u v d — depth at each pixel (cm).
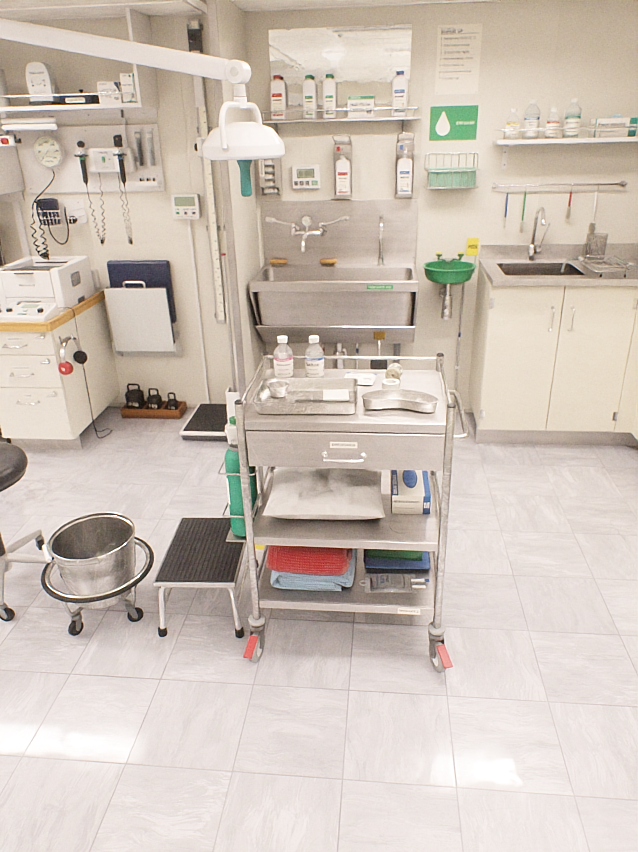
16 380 335.7
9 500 309.6
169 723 191.0
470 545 267.9
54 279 332.6
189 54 174.7
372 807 166.0
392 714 192.0
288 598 206.6
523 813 163.6
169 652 216.9
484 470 325.4
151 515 294.5
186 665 211.5
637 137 304.6
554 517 285.3
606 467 325.2
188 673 208.4
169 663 212.5
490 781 171.8
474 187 325.7
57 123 343.6
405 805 166.3
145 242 366.1
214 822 163.4
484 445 350.6
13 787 173.4
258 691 201.0
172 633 225.1
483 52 311.6
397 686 201.5
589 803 165.6
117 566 218.3
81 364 355.3
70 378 343.1
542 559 258.2
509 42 308.8
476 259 352.8
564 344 319.4
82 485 321.1
